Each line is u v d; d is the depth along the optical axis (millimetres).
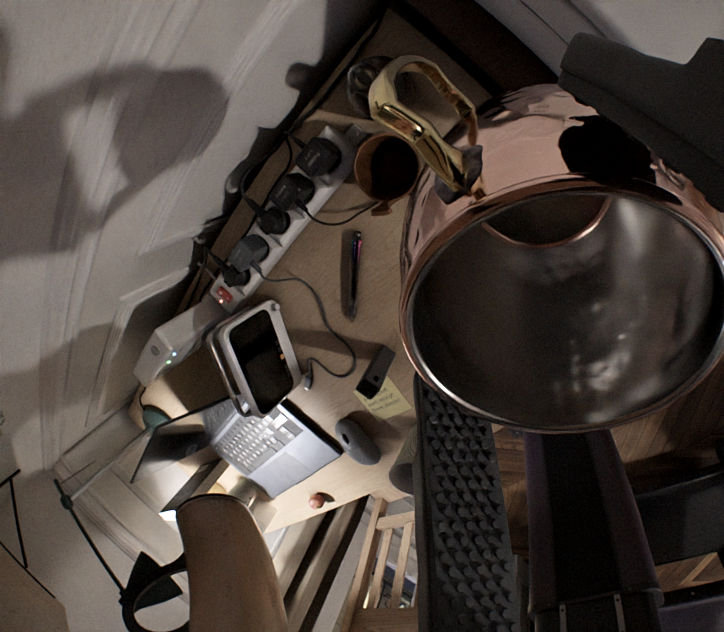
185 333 520
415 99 405
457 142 80
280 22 291
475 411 103
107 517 745
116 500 796
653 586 405
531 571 592
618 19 153
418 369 97
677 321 88
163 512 727
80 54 175
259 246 487
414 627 660
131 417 952
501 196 58
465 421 110
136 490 846
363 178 413
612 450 714
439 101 398
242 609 184
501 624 69
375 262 511
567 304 142
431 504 91
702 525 1064
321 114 448
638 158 53
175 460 724
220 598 188
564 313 140
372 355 575
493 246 164
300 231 519
